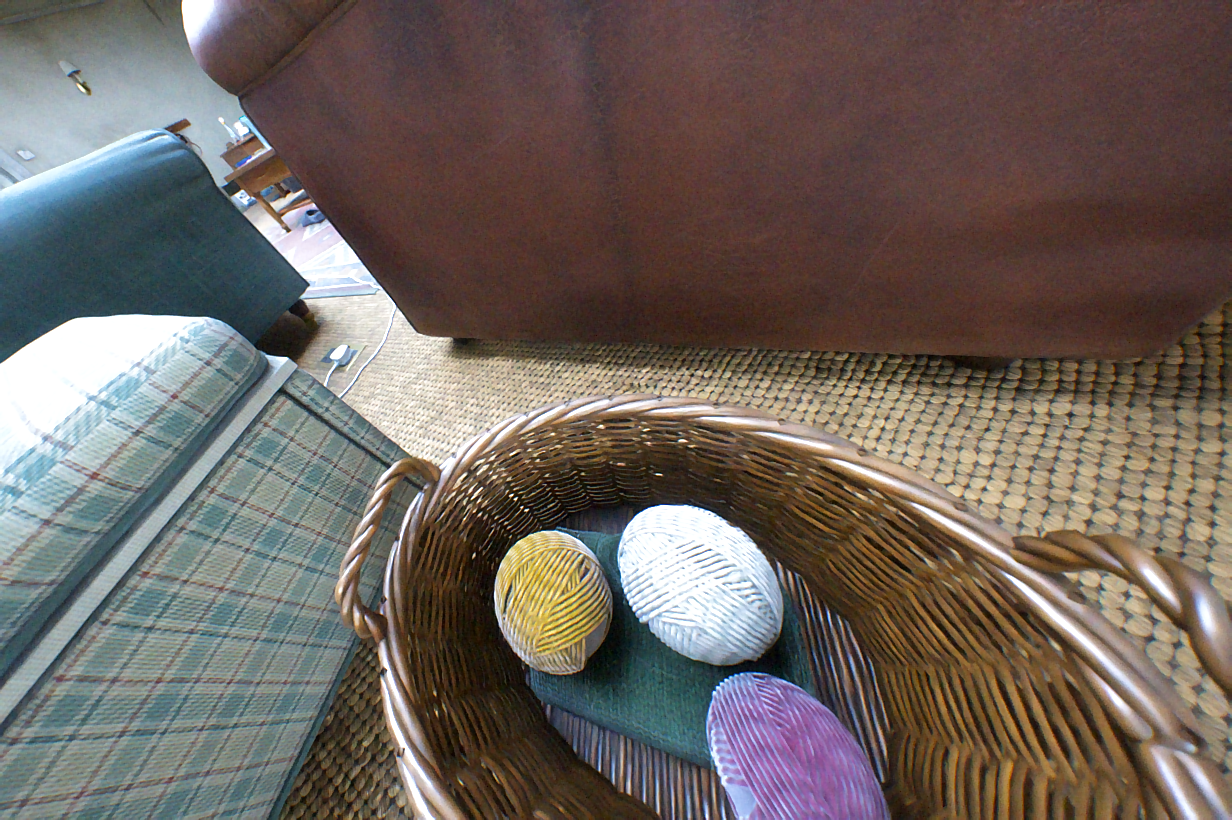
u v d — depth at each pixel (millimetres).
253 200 4658
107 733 187
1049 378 316
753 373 439
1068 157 192
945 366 358
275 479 263
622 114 265
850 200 250
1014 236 228
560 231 371
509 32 257
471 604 314
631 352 539
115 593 192
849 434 355
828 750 158
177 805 213
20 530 162
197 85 4418
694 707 230
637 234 340
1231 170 169
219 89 4622
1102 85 169
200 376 220
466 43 271
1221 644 87
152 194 681
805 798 149
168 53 4163
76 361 233
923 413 341
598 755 275
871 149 225
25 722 163
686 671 243
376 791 320
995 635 155
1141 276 216
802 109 223
